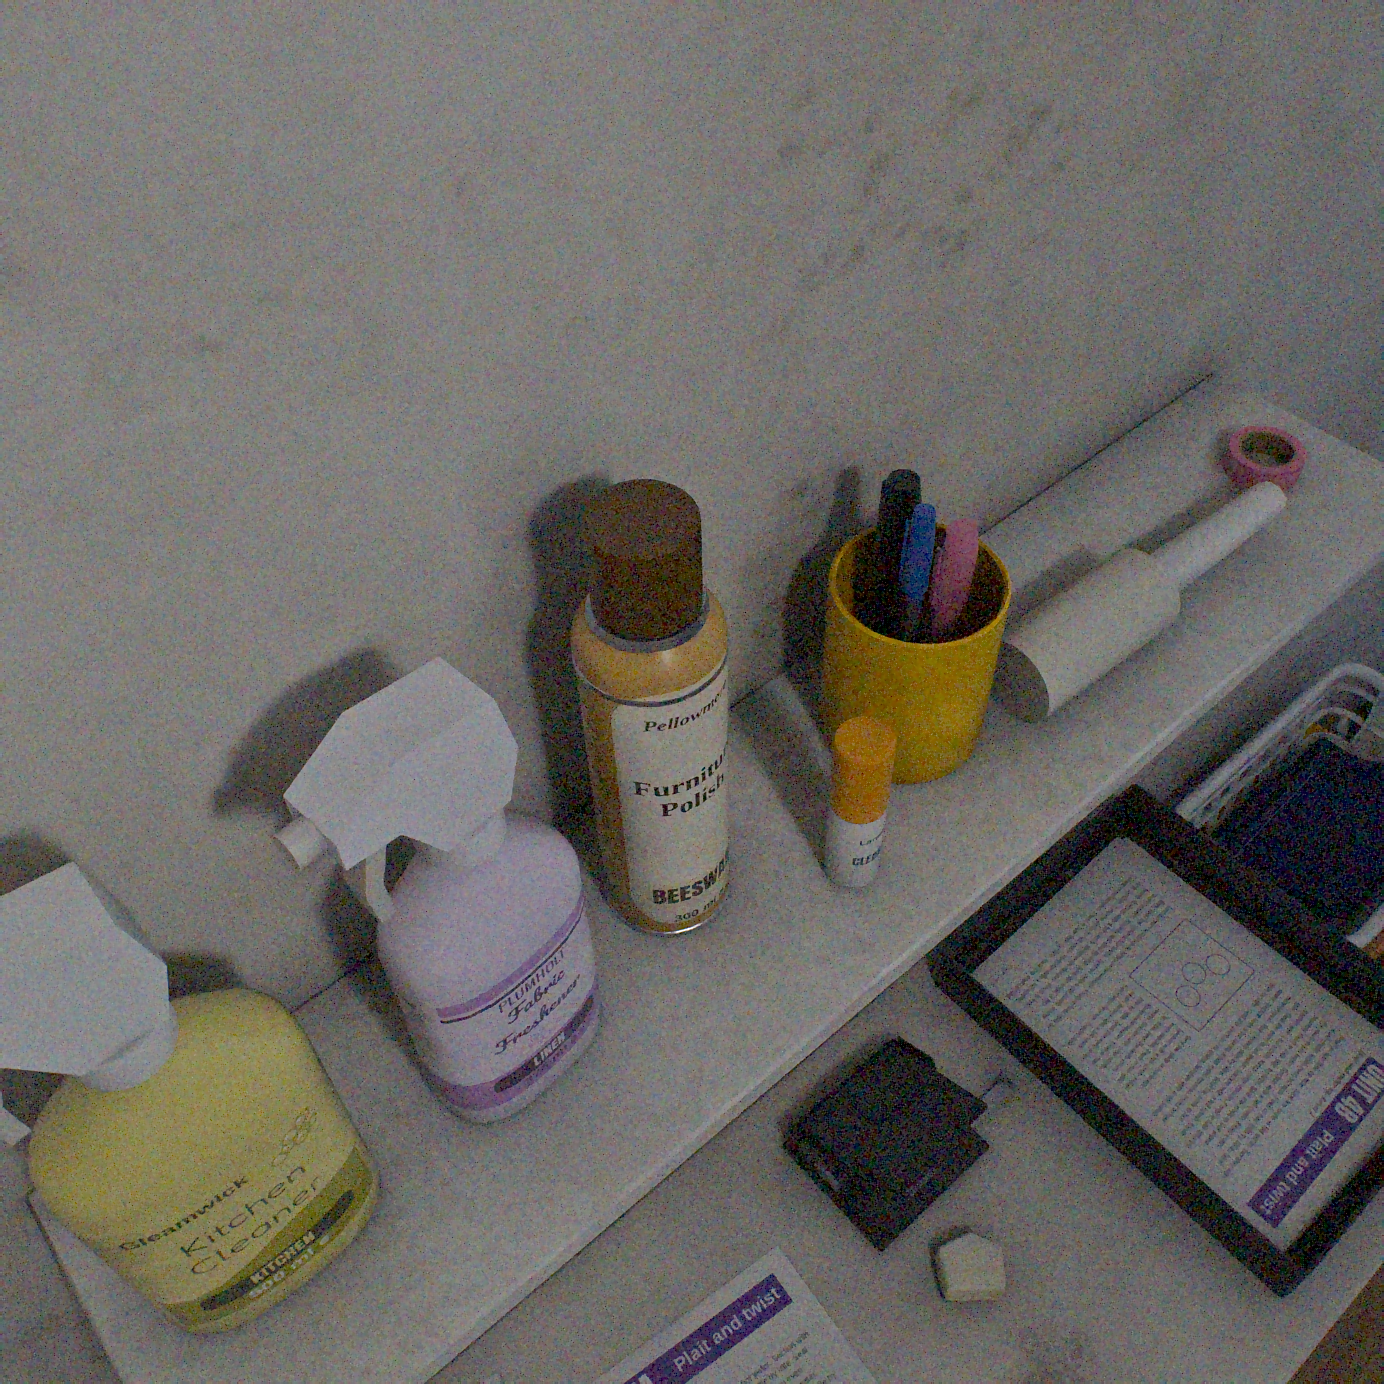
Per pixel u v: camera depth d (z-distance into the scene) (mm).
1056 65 567
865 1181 1004
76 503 379
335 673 489
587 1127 554
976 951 1133
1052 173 612
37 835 440
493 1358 941
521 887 469
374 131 374
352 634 483
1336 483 795
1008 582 609
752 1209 1003
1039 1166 1018
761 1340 943
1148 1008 1088
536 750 604
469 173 403
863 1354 936
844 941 607
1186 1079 1049
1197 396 851
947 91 529
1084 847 1184
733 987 594
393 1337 504
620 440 520
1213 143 695
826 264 541
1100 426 802
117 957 360
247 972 557
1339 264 907
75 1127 402
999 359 677
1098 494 794
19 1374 616
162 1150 408
